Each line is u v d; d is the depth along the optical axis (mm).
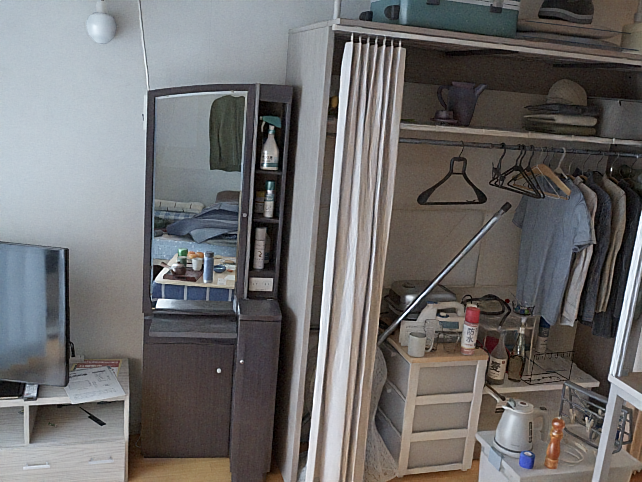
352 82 2388
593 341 3724
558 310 3228
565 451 2718
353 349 2581
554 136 3035
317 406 2610
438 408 3039
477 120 3364
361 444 2794
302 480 2792
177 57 2871
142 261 3044
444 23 2426
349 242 2504
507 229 3576
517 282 3490
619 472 2664
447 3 2410
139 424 3228
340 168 2419
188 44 2871
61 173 2849
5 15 2643
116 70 2812
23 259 2522
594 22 3421
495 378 3201
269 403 2783
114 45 2786
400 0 2383
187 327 2709
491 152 3432
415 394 2961
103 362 3030
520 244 3470
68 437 2768
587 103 3287
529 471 2551
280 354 3034
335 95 2815
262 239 2890
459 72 3236
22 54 2694
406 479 3057
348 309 2533
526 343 3803
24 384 2726
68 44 2734
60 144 2820
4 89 2706
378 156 2472
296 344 2768
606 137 3179
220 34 2899
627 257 3171
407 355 2936
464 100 3026
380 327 3238
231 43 2922
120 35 2783
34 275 2534
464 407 3081
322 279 3330
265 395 2770
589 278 3218
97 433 2817
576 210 3063
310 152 2604
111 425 2890
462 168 3086
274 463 3093
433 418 3046
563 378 3361
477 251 3555
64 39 2725
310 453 2658
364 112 2394
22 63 2702
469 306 2999
